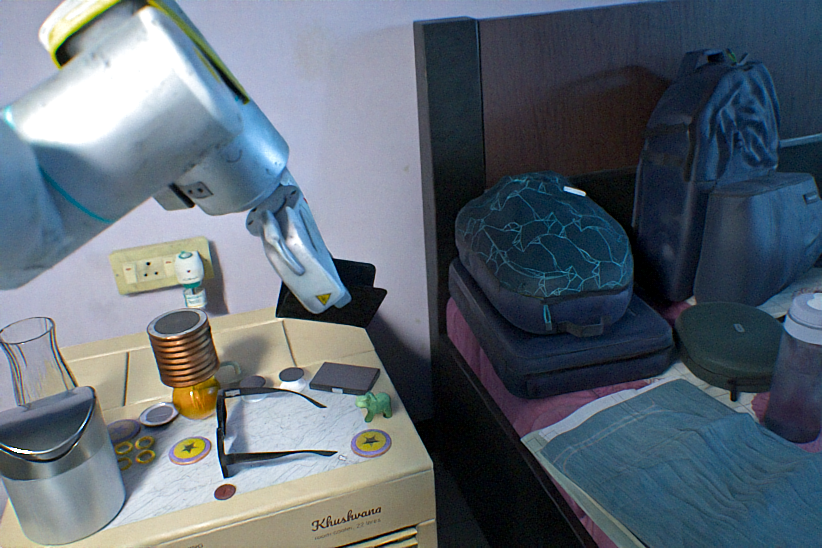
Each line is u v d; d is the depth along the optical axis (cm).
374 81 136.6
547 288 108.5
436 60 130.8
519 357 111.9
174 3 54.3
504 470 129.6
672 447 90.4
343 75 134.2
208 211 62.1
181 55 44.8
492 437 132.7
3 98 118.5
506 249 115.8
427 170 140.7
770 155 138.8
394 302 158.6
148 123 45.3
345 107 136.9
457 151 138.0
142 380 115.7
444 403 161.3
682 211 130.5
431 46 129.7
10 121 45.5
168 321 99.2
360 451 96.1
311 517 91.7
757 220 124.2
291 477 93.2
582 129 146.1
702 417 99.1
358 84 135.8
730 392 111.0
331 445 98.4
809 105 161.8
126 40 45.1
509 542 134.7
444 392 159.6
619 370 115.3
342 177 142.6
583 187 151.4
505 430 125.6
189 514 88.5
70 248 49.5
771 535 77.6
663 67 147.1
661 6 142.5
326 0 127.8
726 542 76.6
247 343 124.2
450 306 150.9
